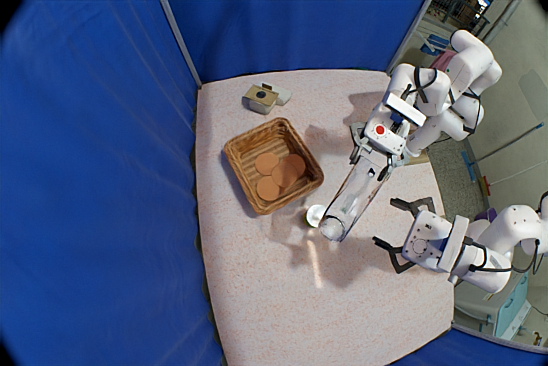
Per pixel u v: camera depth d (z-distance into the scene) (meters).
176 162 0.594
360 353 0.575
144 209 0.387
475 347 0.334
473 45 0.231
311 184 0.653
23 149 0.082
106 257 0.239
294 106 0.855
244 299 0.640
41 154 0.118
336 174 0.772
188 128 0.721
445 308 0.610
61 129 0.150
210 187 0.747
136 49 0.335
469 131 0.484
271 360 0.571
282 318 0.624
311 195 0.748
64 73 0.130
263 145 0.784
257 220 0.719
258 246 0.694
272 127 0.737
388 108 0.320
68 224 0.167
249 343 0.591
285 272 0.671
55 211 0.141
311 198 0.745
